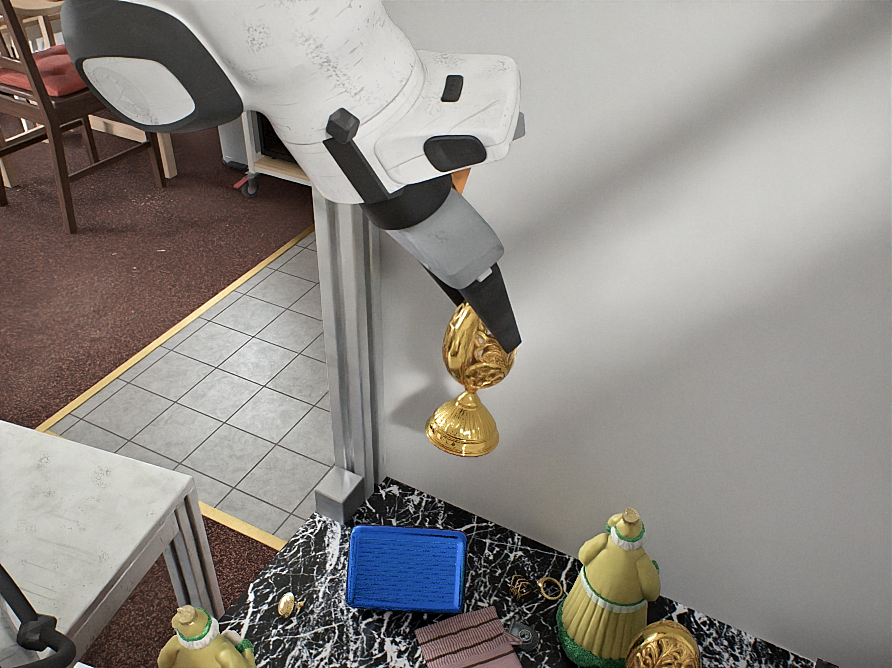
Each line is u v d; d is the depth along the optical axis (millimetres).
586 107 541
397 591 725
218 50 380
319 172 432
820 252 516
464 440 614
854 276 514
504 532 818
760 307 556
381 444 834
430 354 741
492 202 619
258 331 2378
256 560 1723
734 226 535
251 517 1816
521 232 620
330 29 367
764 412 600
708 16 474
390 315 739
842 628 674
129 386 2166
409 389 781
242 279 2597
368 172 420
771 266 537
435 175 429
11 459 959
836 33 447
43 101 2547
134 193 3061
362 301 701
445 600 723
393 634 723
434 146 412
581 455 715
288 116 405
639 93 519
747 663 708
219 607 1089
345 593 734
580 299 627
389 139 409
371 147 413
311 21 361
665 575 745
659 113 519
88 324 2385
